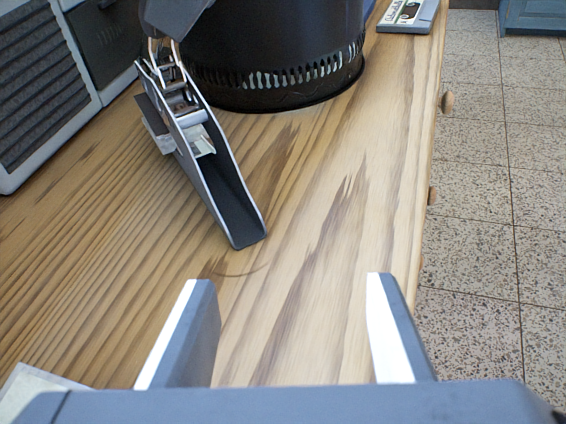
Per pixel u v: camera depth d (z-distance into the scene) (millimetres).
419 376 96
